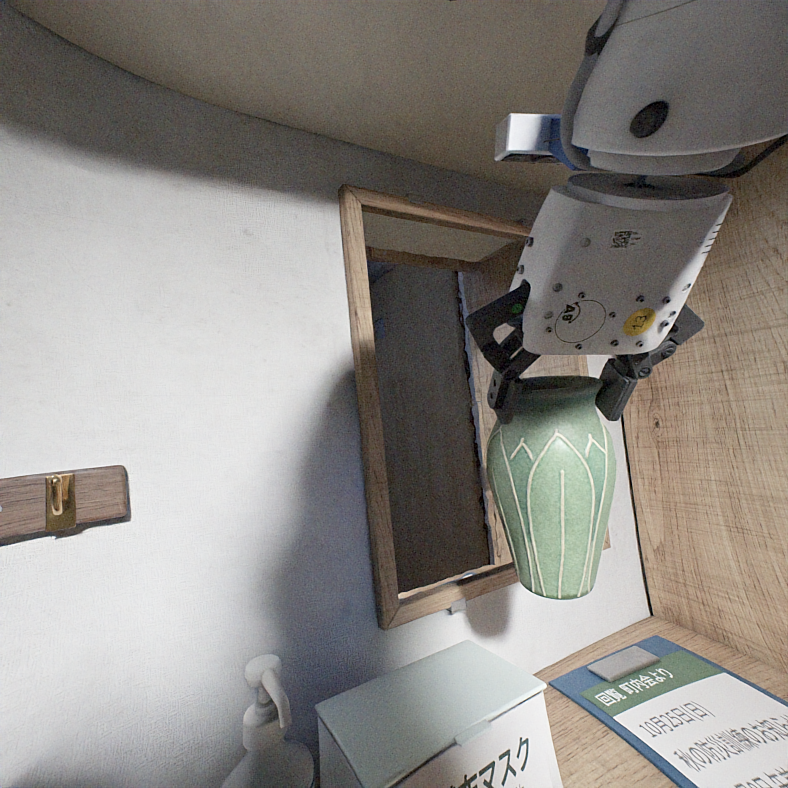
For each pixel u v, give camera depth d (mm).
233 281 488
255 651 457
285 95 491
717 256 673
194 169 480
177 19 414
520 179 711
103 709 396
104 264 428
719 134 202
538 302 269
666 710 558
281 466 491
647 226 240
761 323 637
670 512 740
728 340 664
